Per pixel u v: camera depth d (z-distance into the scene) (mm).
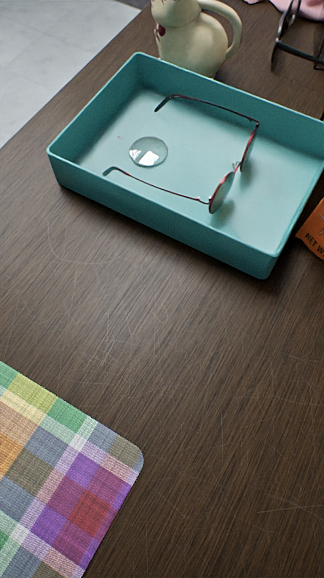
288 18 617
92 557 317
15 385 372
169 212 403
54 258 431
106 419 362
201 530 326
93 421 360
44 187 471
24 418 359
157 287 419
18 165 484
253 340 396
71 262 429
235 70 564
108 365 383
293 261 435
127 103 527
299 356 390
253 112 488
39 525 325
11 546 318
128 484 339
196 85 497
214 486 340
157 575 313
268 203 462
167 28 490
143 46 583
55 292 414
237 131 509
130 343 392
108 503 332
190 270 428
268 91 547
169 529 326
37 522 326
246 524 329
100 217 454
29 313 404
